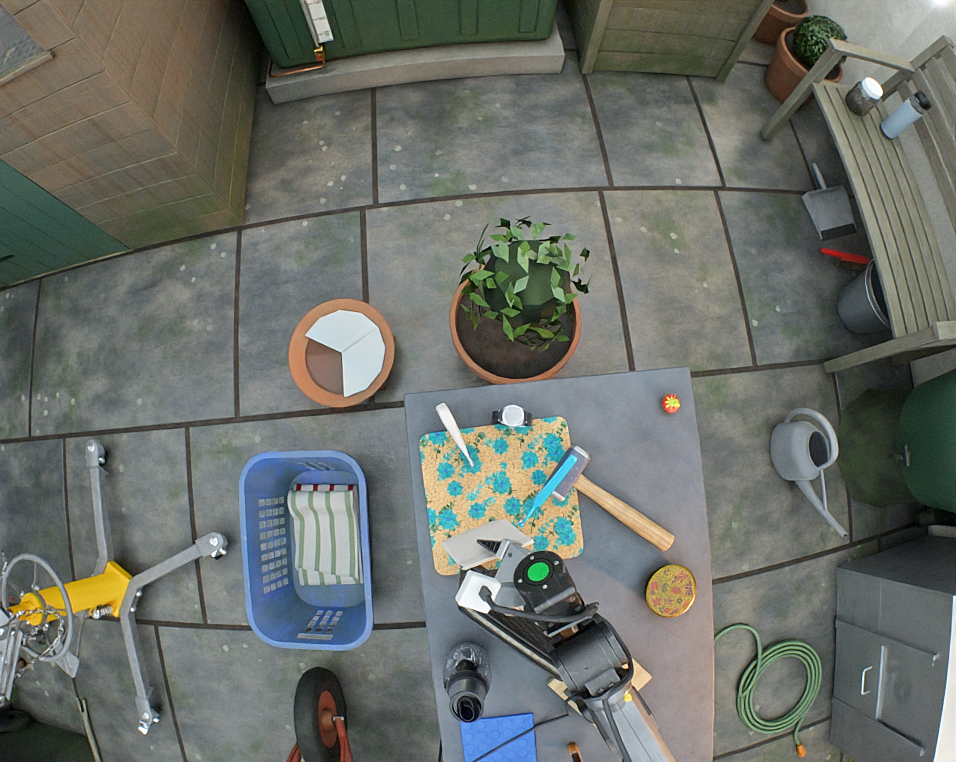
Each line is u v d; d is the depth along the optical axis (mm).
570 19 1898
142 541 1592
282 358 1693
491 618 611
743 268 1751
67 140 1033
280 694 1520
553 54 1756
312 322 1606
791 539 1604
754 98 1880
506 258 1008
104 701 1487
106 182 1281
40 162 1073
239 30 1616
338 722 1331
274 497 1528
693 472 891
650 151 1821
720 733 1496
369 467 1641
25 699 1464
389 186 1789
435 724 1512
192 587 1572
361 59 1749
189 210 1572
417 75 1820
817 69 1372
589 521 878
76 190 1267
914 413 1259
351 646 1300
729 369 1696
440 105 1845
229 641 1546
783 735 1487
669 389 913
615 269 1746
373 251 1750
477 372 1388
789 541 1603
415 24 1588
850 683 1399
